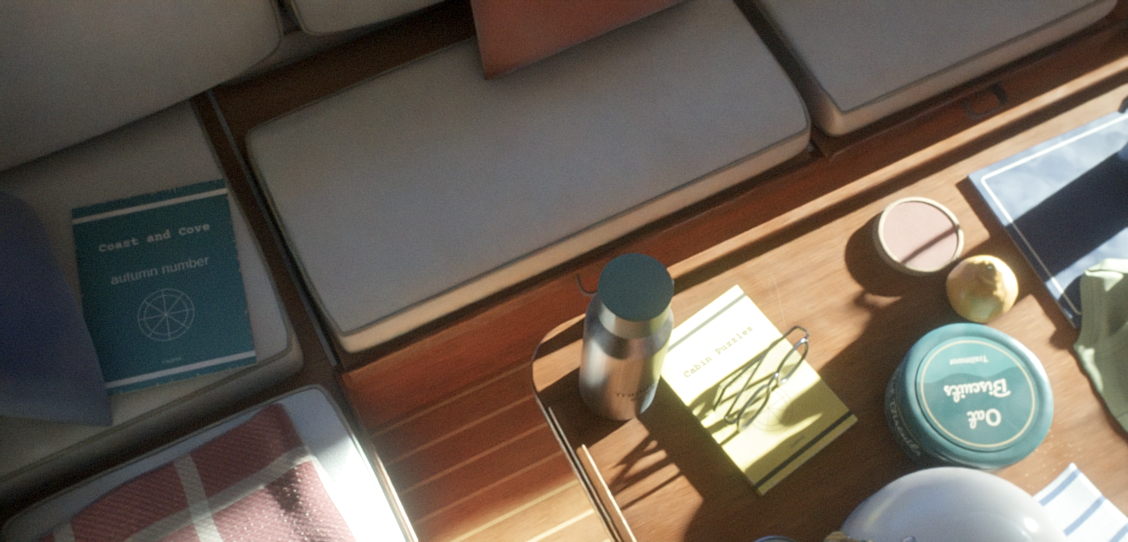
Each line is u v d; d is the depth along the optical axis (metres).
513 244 1.558
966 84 1.792
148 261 1.518
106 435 1.452
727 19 1.710
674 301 1.221
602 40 1.687
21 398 1.283
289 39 1.749
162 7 1.455
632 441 1.155
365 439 1.526
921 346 1.131
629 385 1.057
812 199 1.893
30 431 1.434
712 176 1.626
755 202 1.778
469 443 1.897
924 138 1.897
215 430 1.458
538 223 1.566
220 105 1.775
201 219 1.544
